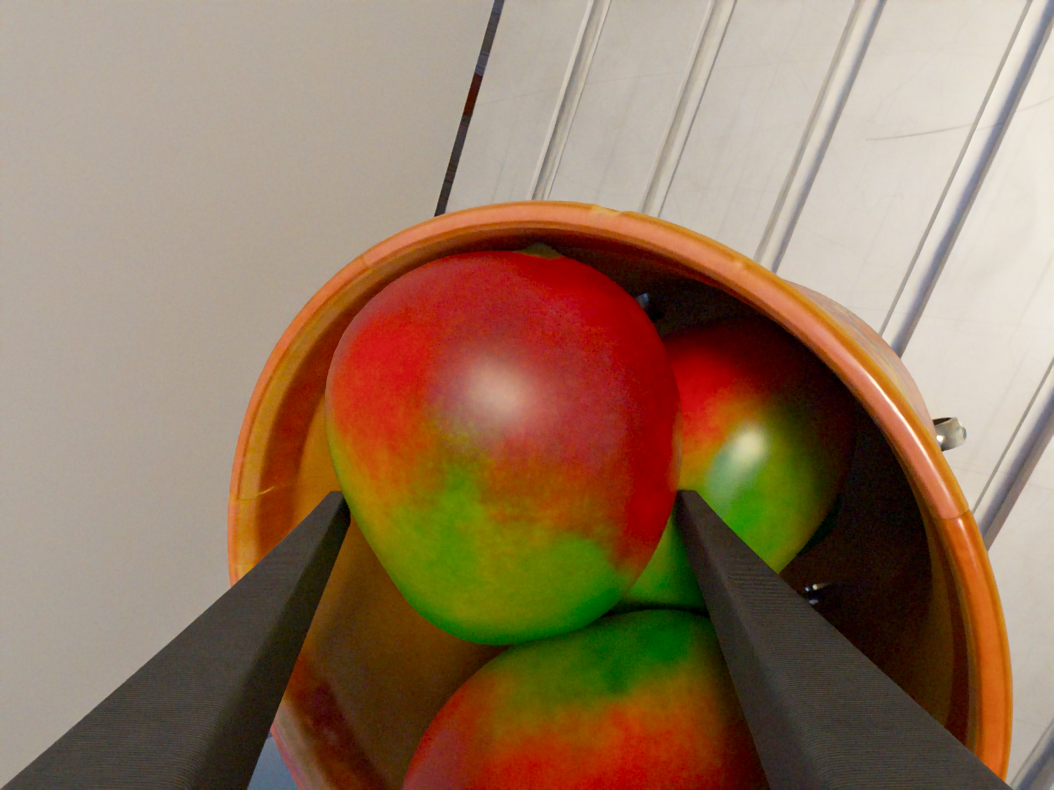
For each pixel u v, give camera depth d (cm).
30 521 23.8
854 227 26.2
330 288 15.2
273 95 25.1
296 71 25.5
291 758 17.5
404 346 11.8
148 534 28.4
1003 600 24.8
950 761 7.9
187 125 22.9
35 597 25.1
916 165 25.0
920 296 26.3
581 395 11.6
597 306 12.3
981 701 10.0
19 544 23.7
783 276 27.6
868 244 26.0
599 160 31.0
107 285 22.8
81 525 25.6
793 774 8.6
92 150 20.7
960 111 24.1
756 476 15.7
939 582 12.5
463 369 11.5
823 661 9.7
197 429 28.4
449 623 14.1
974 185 25.1
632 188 30.4
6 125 18.5
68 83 19.4
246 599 11.2
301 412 17.9
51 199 20.3
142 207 22.7
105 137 20.8
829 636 10.2
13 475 22.6
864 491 26.1
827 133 27.4
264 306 28.8
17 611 24.7
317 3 25.0
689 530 14.2
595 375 11.7
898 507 25.5
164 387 26.2
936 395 25.3
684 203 29.3
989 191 23.9
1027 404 23.9
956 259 24.6
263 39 23.9
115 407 24.8
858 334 17.8
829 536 26.8
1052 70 22.7
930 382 25.4
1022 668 24.7
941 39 24.2
